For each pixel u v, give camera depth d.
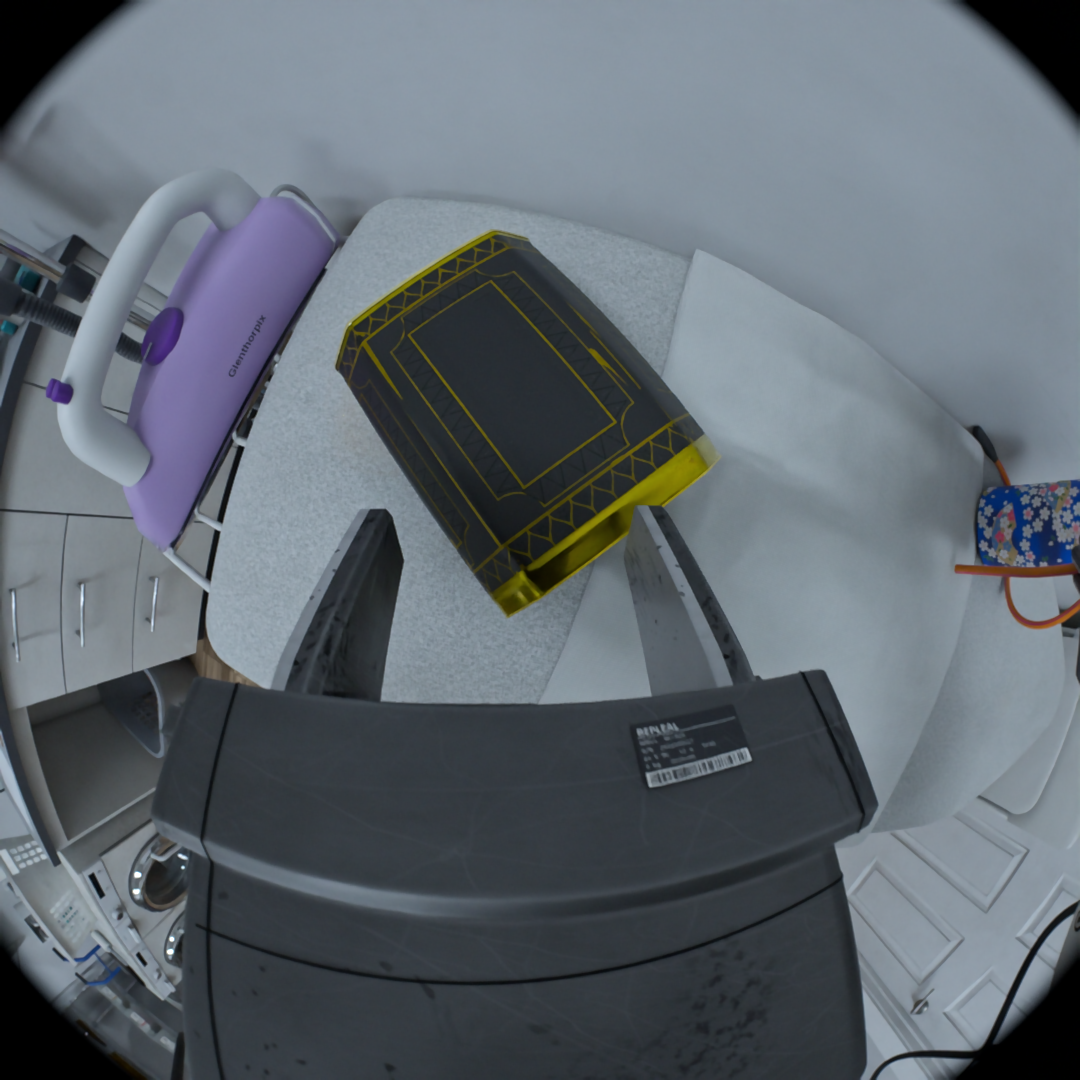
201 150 0.146
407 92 0.132
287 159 0.188
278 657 0.210
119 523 0.598
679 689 0.071
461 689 0.210
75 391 0.098
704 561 0.210
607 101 0.127
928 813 0.207
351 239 0.213
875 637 0.209
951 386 0.202
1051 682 0.208
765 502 0.210
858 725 0.208
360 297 0.212
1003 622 0.209
